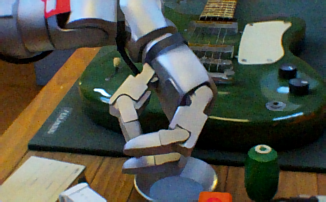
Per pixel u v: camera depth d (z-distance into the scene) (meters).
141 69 0.791
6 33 0.562
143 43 0.553
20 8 0.565
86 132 0.728
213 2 1.013
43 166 0.672
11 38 0.564
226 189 0.623
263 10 1.136
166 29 0.558
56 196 0.618
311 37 0.997
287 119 0.656
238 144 0.668
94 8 0.555
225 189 0.623
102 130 0.731
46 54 0.607
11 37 0.564
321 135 0.702
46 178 0.650
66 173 0.657
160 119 0.685
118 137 0.714
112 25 0.560
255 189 0.544
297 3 1.169
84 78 0.771
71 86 0.870
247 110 0.674
